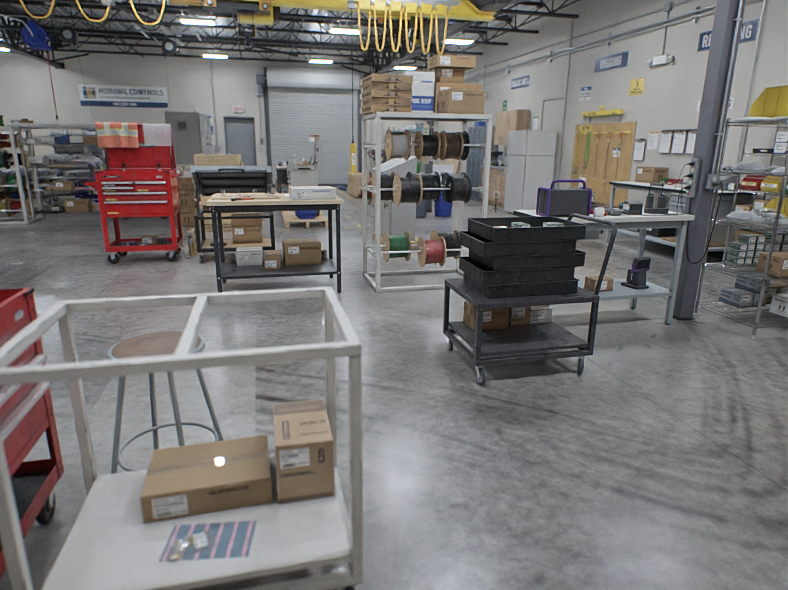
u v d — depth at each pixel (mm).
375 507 2141
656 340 4017
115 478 1913
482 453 2523
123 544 1602
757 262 4488
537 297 3229
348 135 16946
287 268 5196
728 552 1926
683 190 6481
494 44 12277
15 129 8773
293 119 16422
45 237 7903
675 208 6669
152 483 1727
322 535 1648
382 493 2227
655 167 7524
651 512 2131
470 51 14633
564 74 10255
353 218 10261
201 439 2613
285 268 5195
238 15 6909
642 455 2523
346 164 17183
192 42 15235
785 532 2029
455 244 5675
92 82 14937
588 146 9515
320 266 5296
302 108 16404
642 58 8175
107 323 4243
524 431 2721
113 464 2069
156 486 1712
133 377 3285
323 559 1555
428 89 5177
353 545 1563
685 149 7448
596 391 3173
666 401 3059
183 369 1305
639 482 2320
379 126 4789
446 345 3867
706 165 4163
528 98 11659
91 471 1893
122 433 2658
